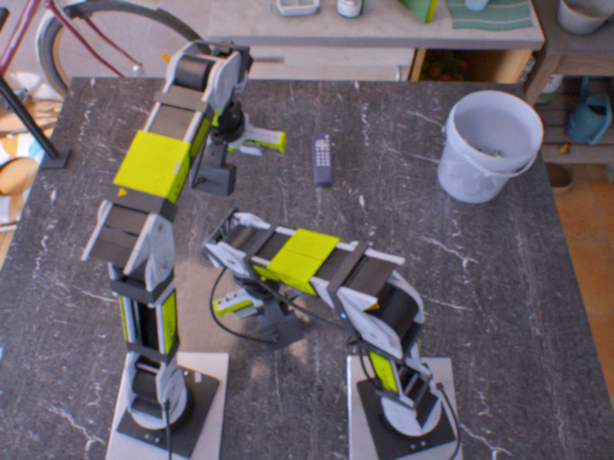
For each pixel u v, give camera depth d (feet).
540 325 3.089
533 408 2.833
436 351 3.006
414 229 3.450
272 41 4.192
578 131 5.915
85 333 3.068
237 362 2.975
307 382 2.913
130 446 2.686
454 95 4.116
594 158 5.901
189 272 3.283
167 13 4.999
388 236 3.421
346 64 4.503
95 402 2.855
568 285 3.228
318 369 2.952
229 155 3.791
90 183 3.659
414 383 2.345
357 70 4.565
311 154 3.795
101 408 2.838
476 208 3.539
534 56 4.802
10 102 3.181
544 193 3.605
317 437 2.757
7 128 7.471
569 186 6.700
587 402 2.848
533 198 3.582
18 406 2.843
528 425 2.785
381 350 1.832
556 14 4.492
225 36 4.154
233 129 2.354
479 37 4.130
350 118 3.984
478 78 5.574
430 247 3.376
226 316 3.125
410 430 2.477
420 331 1.864
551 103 6.366
